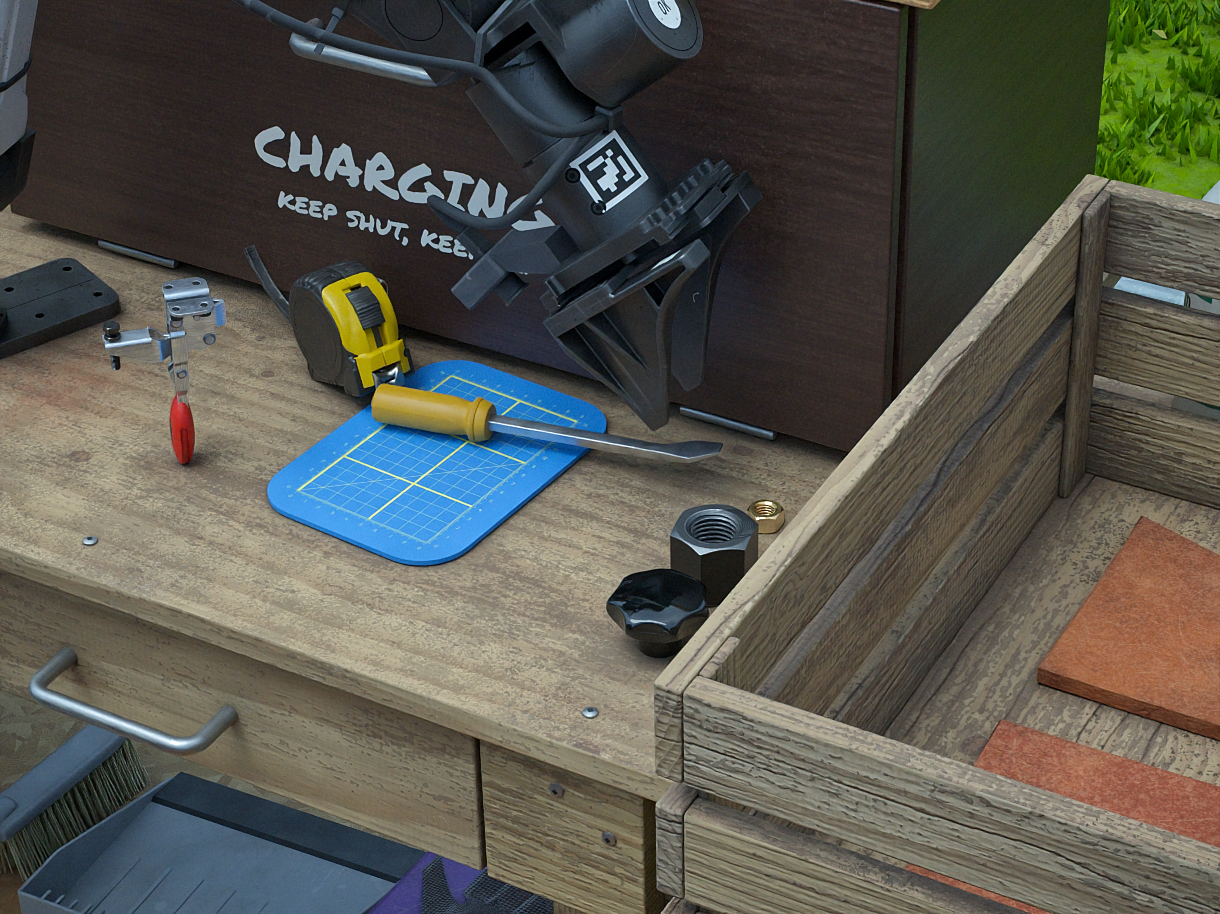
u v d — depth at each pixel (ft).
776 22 4.595
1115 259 4.927
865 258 4.752
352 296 5.135
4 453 5.116
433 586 4.749
